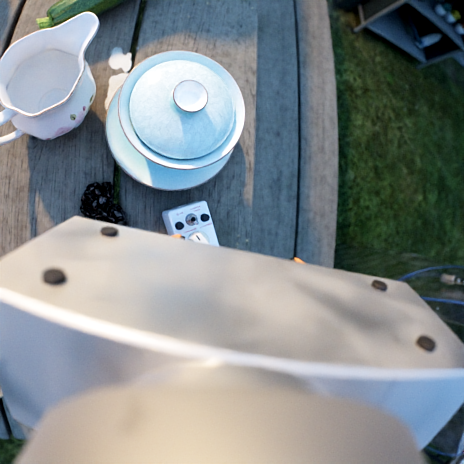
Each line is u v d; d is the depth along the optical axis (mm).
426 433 59
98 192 252
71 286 61
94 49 245
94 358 53
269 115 640
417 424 57
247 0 294
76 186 254
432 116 1496
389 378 52
